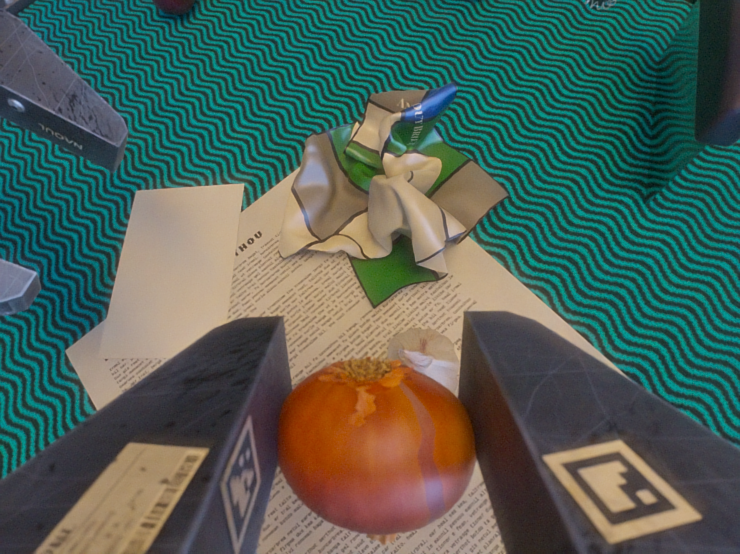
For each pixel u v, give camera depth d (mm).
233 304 318
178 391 70
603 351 276
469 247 313
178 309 320
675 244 297
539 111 351
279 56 407
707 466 52
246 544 64
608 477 51
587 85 355
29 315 334
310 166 317
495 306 295
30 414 304
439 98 291
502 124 350
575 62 365
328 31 412
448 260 311
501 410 68
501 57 376
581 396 66
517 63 372
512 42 381
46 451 58
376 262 315
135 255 342
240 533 60
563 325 285
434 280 299
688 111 276
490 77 369
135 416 65
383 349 293
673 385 264
